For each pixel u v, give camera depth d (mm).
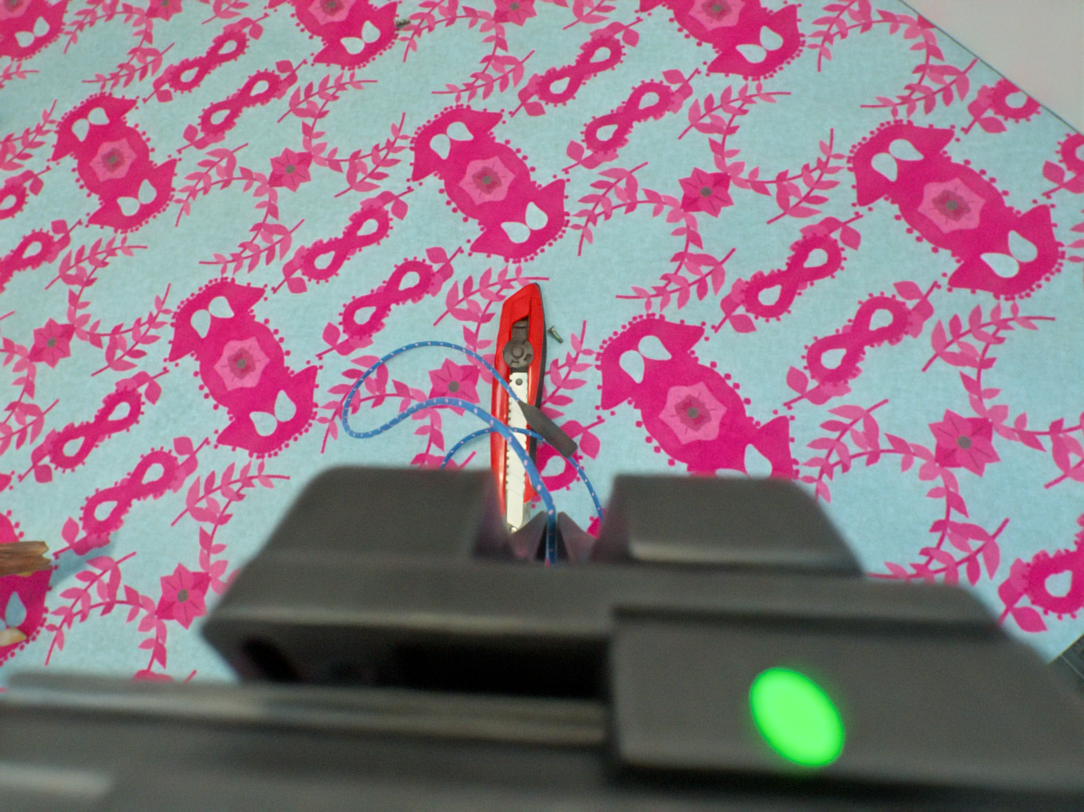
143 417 292
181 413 290
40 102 353
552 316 279
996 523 235
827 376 257
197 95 340
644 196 290
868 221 273
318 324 293
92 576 274
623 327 274
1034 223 263
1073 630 222
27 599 275
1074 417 241
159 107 341
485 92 317
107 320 309
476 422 271
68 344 308
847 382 255
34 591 276
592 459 260
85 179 334
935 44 292
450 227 298
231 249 311
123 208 326
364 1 343
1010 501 236
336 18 342
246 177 321
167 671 259
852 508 242
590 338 274
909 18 297
